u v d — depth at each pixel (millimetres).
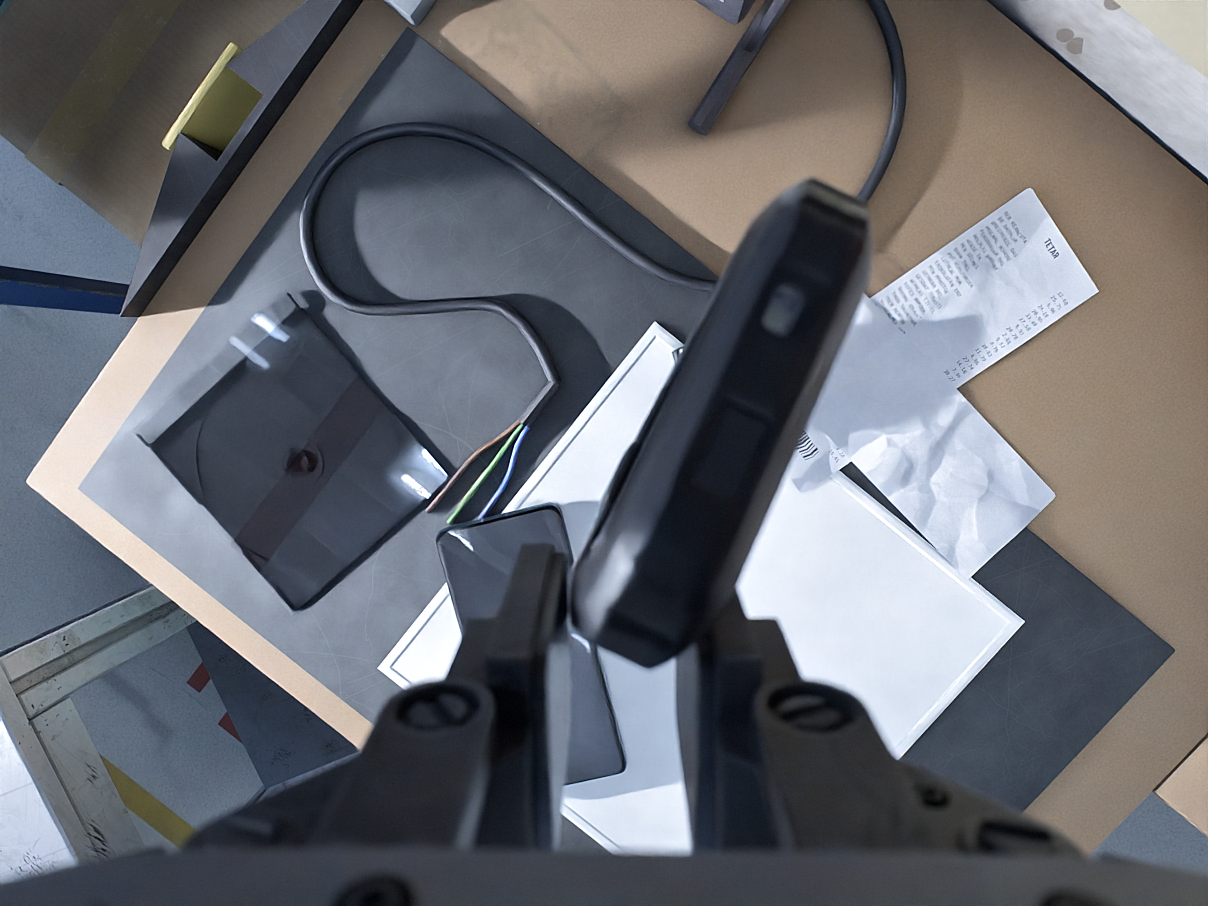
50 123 883
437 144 451
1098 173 434
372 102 451
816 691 90
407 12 433
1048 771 467
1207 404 443
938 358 449
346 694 488
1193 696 460
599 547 91
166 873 55
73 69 876
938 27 432
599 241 452
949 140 437
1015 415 450
